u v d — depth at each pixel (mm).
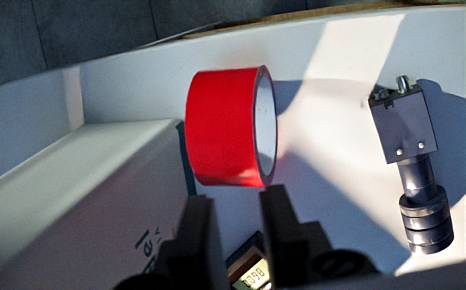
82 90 405
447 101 313
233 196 405
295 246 74
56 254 208
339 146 356
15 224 223
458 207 345
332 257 73
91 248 242
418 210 313
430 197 315
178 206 370
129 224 287
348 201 373
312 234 94
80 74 398
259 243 390
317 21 320
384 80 323
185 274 76
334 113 346
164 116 391
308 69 337
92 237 243
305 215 391
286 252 74
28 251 193
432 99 317
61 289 211
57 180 279
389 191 359
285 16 1084
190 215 96
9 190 273
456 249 361
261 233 409
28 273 186
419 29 299
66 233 218
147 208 314
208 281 77
